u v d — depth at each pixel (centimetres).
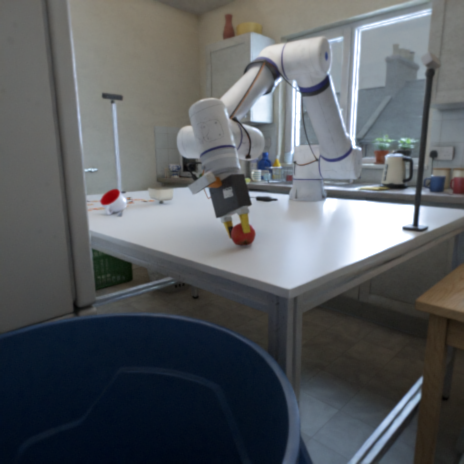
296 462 41.6
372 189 233.5
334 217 142.0
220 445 75.6
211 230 118.0
